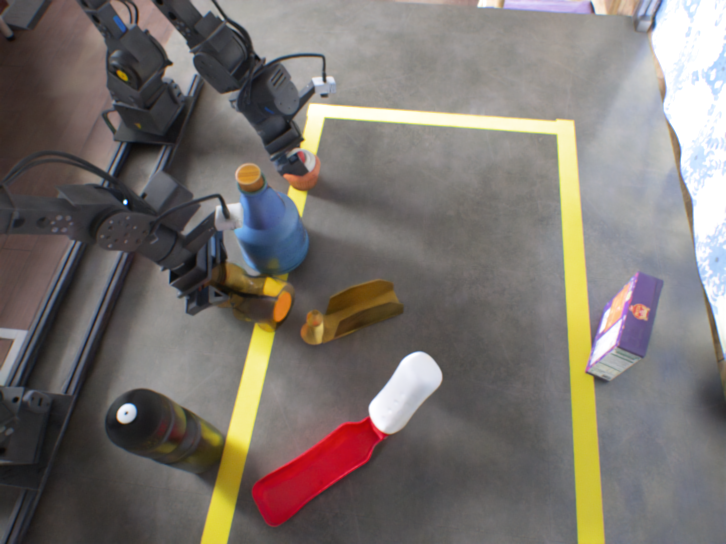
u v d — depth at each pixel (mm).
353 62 1144
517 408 766
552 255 892
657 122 1037
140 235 657
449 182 974
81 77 2321
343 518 700
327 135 1040
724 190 834
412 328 832
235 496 716
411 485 718
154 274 893
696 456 726
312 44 1177
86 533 697
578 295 854
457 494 711
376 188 972
